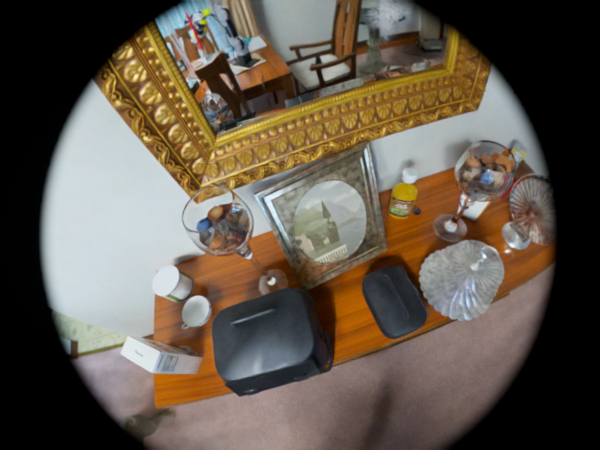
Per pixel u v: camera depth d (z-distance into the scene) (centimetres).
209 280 79.0
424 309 55.1
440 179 81.1
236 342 48.0
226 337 49.5
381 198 82.0
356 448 99.8
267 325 48.3
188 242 78.0
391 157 71.0
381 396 109.9
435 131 66.3
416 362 114.4
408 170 61.5
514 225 62.6
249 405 119.4
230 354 47.3
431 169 81.4
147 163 50.3
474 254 51.7
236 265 79.9
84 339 159.7
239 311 52.4
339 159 52.1
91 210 55.1
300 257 63.2
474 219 69.1
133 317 115.8
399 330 53.9
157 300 79.0
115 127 41.4
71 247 62.8
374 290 59.9
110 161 46.7
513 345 105.3
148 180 54.0
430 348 116.2
